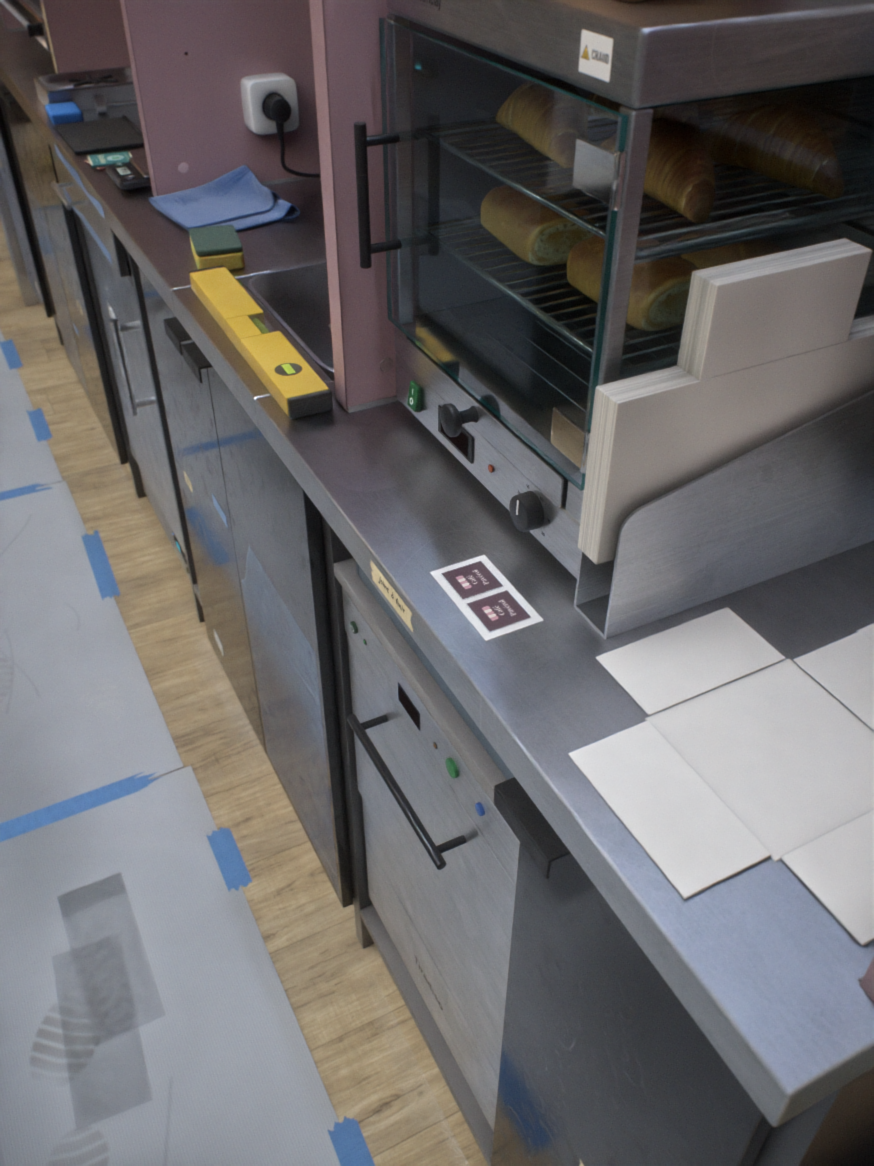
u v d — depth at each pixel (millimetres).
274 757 1876
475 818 1028
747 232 721
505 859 983
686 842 654
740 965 590
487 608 838
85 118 2026
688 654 792
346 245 989
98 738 2121
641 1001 733
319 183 1711
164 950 1740
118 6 2136
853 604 847
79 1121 1519
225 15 1533
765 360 726
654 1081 753
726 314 682
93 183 1706
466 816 1059
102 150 1850
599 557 765
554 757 714
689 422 726
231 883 1845
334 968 1717
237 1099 1545
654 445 722
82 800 1993
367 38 887
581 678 776
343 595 1232
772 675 777
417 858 1282
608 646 805
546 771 704
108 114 2051
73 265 2457
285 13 1570
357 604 1171
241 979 1699
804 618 833
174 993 1679
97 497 2829
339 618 1271
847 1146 681
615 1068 815
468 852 1087
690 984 594
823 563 891
